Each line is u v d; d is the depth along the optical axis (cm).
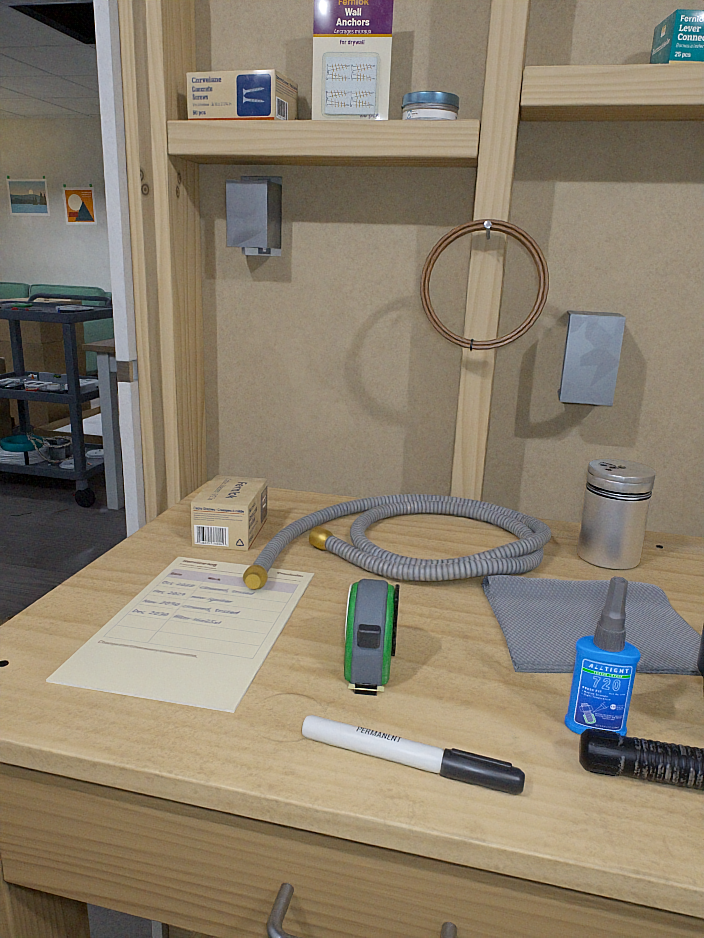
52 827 46.2
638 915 37.4
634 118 76.6
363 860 40.8
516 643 55.4
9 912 52.0
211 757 42.4
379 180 86.4
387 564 65.9
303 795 39.8
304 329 93.9
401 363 92.2
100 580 64.2
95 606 59.6
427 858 39.7
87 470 315.4
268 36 84.7
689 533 89.6
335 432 97.0
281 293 93.3
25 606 229.7
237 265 93.6
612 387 80.6
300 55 84.5
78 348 412.6
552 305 85.8
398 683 50.5
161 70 80.1
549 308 86.0
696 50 68.6
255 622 57.6
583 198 81.7
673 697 50.1
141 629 55.9
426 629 57.9
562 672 52.5
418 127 75.5
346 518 81.5
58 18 398.6
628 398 86.7
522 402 89.9
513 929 39.6
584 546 71.9
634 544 69.8
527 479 92.6
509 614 59.9
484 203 76.1
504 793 40.5
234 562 68.9
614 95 70.5
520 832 37.8
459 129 74.6
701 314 82.2
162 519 79.1
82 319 300.3
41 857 47.2
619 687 43.9
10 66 412.3
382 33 77.8
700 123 76.9
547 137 80.8
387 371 92.9
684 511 89.0
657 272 82.1
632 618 60.0
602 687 44.2
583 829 38.1
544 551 74.4
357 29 78.1
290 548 72.7
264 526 78.2
